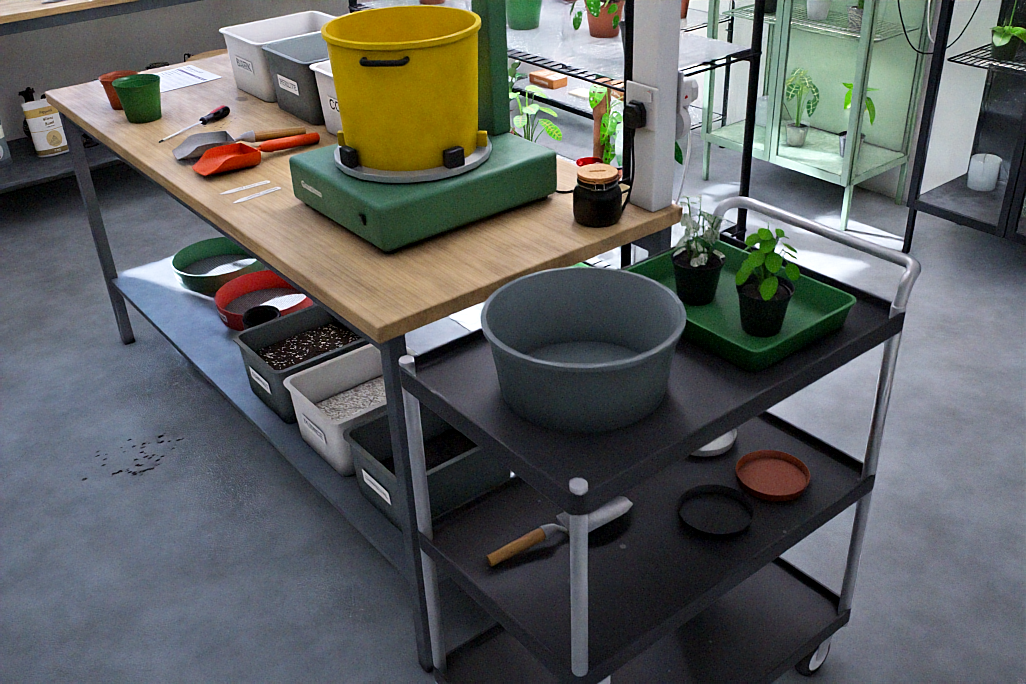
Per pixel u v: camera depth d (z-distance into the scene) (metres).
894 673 2.132
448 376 1.626
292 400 2.448
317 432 2.378
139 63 4.869
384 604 2.358
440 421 2.405
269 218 2.130
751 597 2.130
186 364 3.321
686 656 2.000
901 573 2.382
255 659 2.229
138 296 3.211
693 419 1.499
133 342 3.459
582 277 1.656
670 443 1.414
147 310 3.127
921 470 2.708
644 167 2.052
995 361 3.156
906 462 2.740
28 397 3.184
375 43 1.847
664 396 1.554
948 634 2.218
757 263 1.618
